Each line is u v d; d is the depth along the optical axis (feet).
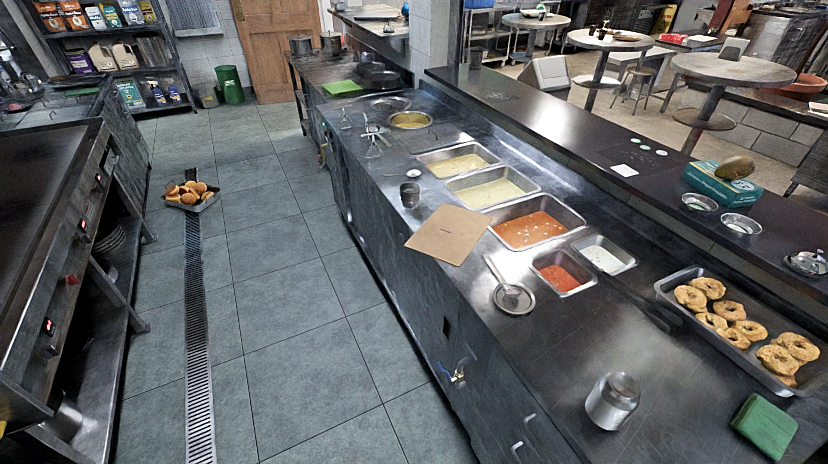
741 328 3.135
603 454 2.457
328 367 6.093
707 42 13.353
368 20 9.307
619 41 9.922
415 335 5.819
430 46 7.481
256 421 5.426
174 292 7.385
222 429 5.341
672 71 18.743
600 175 4.476
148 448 5.149
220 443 5.195
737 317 3.219
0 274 3.882
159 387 5.841
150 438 5.251
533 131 5.298
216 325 6.758
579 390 2.800
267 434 5.284
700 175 4.014
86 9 11.896
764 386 2.817
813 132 10.561
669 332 3.200
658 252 3.994
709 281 3.417
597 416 2.569
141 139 10.474
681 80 16.129
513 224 4.797
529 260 3.894
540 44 21.815
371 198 6.146
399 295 6.012
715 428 2.582
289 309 7.036
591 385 2.831
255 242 8.565
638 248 4.046
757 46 15.875
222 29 14.670
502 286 3.593
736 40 8.239
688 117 8.972
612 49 9.568
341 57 10.667
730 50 8.347
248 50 14.027
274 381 5.908
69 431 4.514
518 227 4.748
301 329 6.680
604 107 14.980
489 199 5.148
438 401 5.642
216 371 6.049
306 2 13.744
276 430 5.326
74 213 4.880
